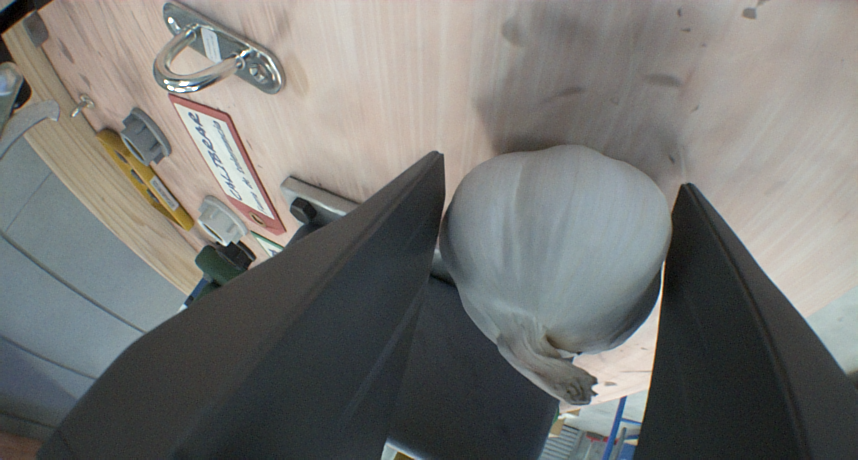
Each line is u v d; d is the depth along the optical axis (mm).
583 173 52
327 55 85
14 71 97
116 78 161
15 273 251
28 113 116
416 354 119
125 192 397
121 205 396
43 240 291
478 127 83
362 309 52
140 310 493
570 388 53
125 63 139
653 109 58
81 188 324
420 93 83
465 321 126
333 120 105
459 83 75
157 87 143
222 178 191
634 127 63
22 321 265
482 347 120
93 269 384
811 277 59
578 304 52
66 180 298
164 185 298
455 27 64
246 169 163
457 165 97
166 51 85
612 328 57
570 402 53
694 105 52
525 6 55
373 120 98
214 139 154
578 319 54
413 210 64
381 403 65
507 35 61
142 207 435
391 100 88
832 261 52
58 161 279
